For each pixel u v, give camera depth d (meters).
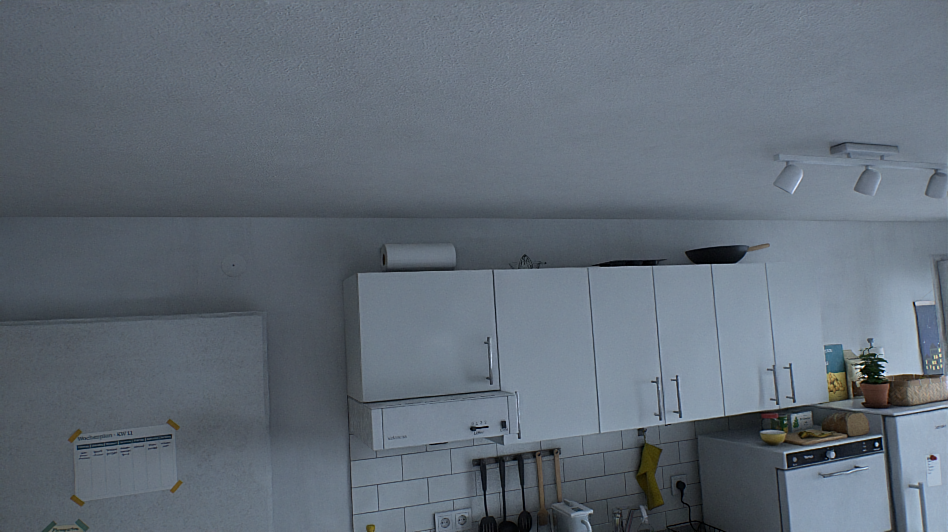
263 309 2.347
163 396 2.071
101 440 1.994
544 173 1.945
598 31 1.006
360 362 2.135
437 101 1.277
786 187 1.692
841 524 2.437
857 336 3.364
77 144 1.401
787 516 2.361
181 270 2.266
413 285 2.212
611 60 1.122
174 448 2.063
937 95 1.403
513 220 2.741
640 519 2.777
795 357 2.769
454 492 2.506
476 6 0.905
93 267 2.170
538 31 0.995
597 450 2.743
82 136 1.350
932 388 2.772
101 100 1.161
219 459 2.108
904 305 3.517
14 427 1.918
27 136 1.326
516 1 0.898
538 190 2.188
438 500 2.481
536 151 1.691
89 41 0.933
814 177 2.229
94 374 2.010
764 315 2.735
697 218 3.034
